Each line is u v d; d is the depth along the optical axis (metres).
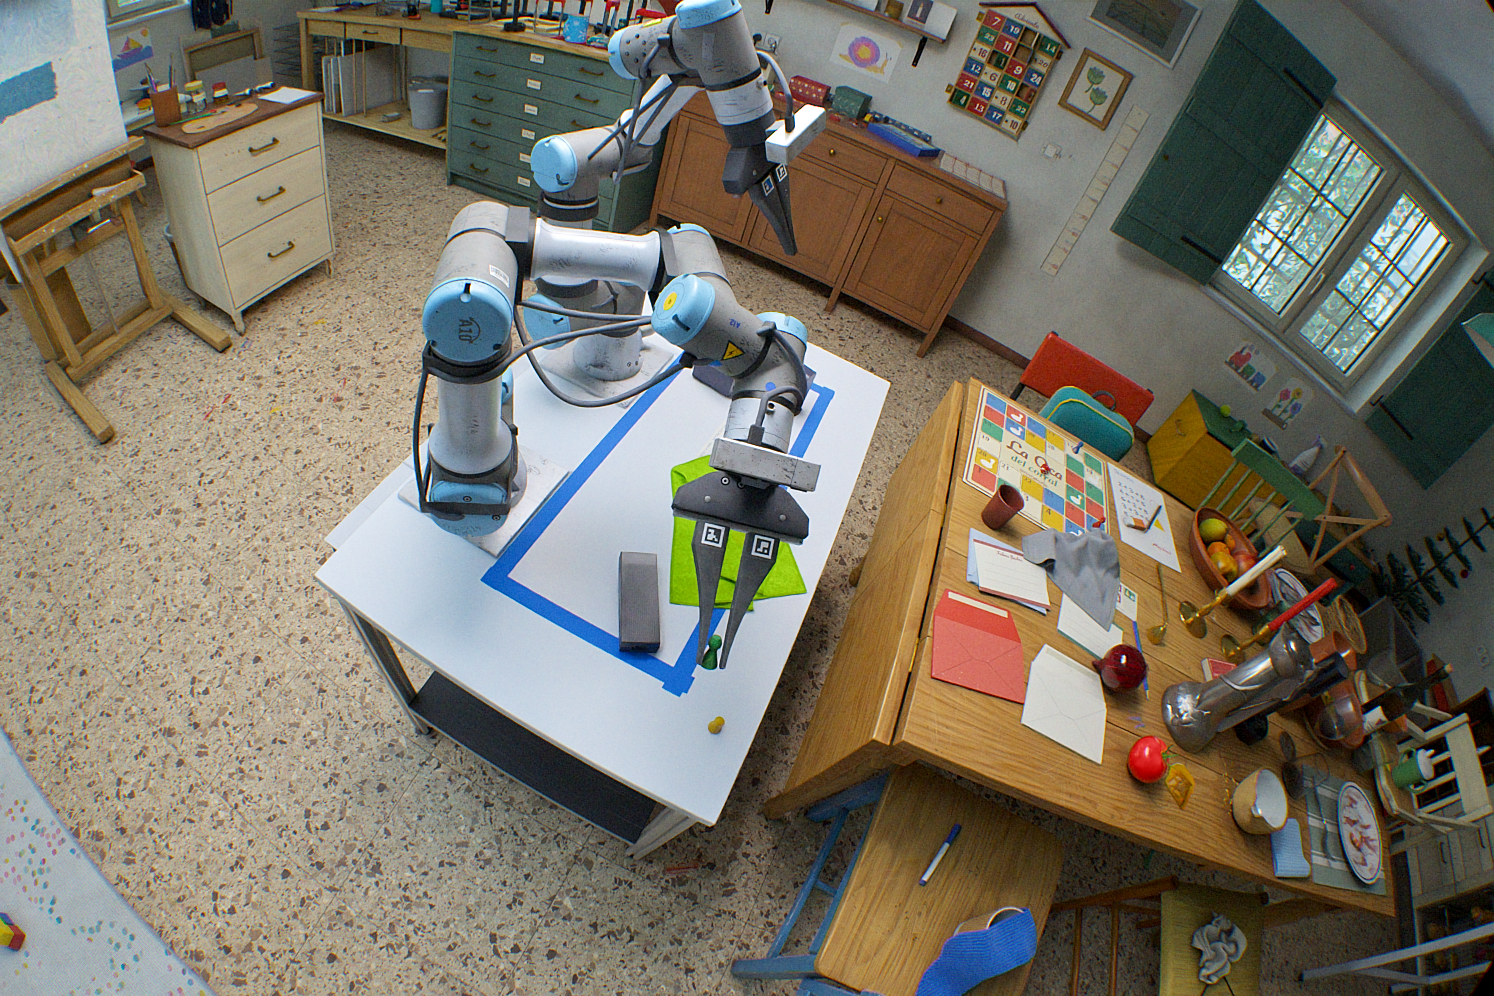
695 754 0.674
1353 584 2.286
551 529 0.826
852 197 2.376
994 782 0.690
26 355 1.423
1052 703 0.775
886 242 2.451
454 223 0.506
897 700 0.766
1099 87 1.924
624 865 1.140
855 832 1.298
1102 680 0.829
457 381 0.492
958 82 2.153
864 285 2.623
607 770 0.638
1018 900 0.839
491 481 0.609
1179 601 1.004
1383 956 0.806
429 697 1.059
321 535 1.436
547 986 0.926
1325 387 2.147
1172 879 0.889
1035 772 0.701
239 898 0.827
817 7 2.203
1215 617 1.004
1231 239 1.990
